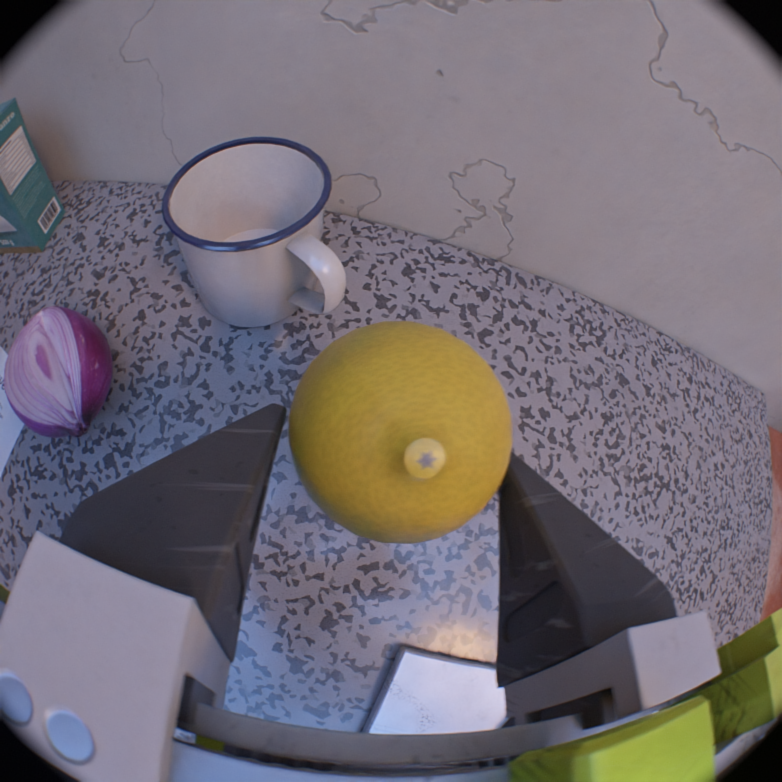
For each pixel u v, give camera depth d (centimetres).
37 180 17.2
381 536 7.6
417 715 16.0
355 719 16.1
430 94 17.1
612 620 5.2
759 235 16.8
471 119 18.1
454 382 7.1
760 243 17.3
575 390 25.7
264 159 19.2
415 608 19.1
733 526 25.2
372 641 18.1
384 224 27.8
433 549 20.4
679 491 24.9
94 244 22.3
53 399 14.6
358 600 18.8
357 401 6.9
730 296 23.2
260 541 18.8
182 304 22.2
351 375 7.2
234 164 18.9
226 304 19.8
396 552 20.0
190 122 19.9
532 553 7.4
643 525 23.3
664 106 12.9
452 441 6.7
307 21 13.2
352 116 19.3
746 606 22.7
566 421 24.7
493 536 21.3
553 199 22.0
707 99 10.9
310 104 18.7
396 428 6.6
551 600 6.3
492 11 11.4
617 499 23.6
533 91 15.3
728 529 24.9
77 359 14.6
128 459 18.6
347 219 26.7
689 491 25.2
